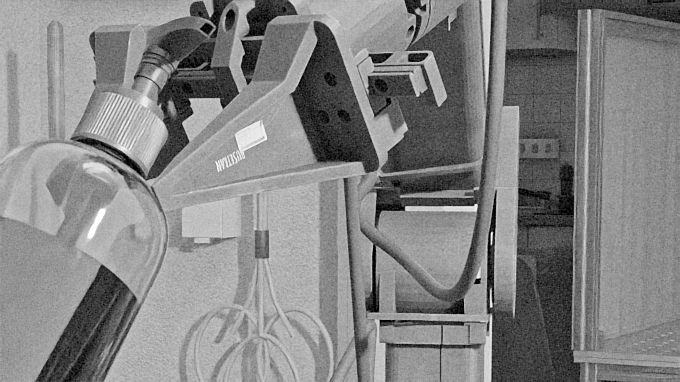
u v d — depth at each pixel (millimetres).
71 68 2790
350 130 660
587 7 5870
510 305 977
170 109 723
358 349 903
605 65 3903
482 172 780
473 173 979
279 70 645
